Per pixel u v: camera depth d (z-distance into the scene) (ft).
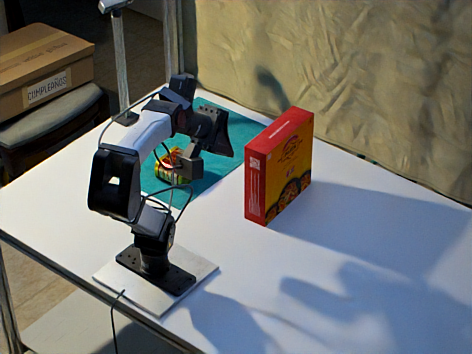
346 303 7.207
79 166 8.478
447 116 7.652
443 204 8.024
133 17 15.332
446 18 7.131
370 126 8.281
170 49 9.162
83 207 8.067
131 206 6.314
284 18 8.227
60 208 8.065
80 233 7.830
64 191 8.228
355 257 7.568
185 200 8.094
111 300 7.344
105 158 6.243
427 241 7.692
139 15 15.376
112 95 13.657
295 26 8.179
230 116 8.976
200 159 7.190
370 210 7.977
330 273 7.442
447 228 7.803
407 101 7.815
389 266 7.488
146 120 6.589
